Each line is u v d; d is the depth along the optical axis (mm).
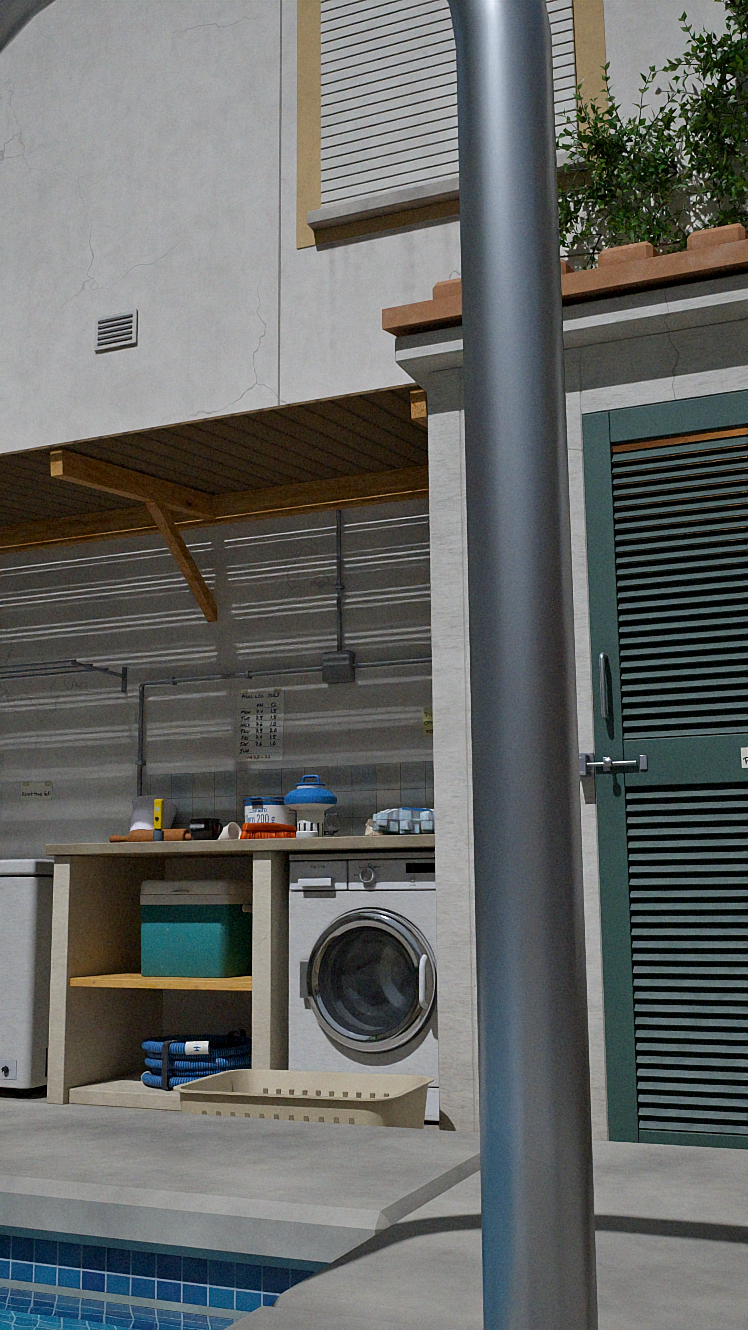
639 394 3480
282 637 5159
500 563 481
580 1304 437
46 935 4736
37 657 5615
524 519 482
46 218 5994
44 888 4746
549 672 473
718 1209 986
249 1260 1026
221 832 4589
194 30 5828
